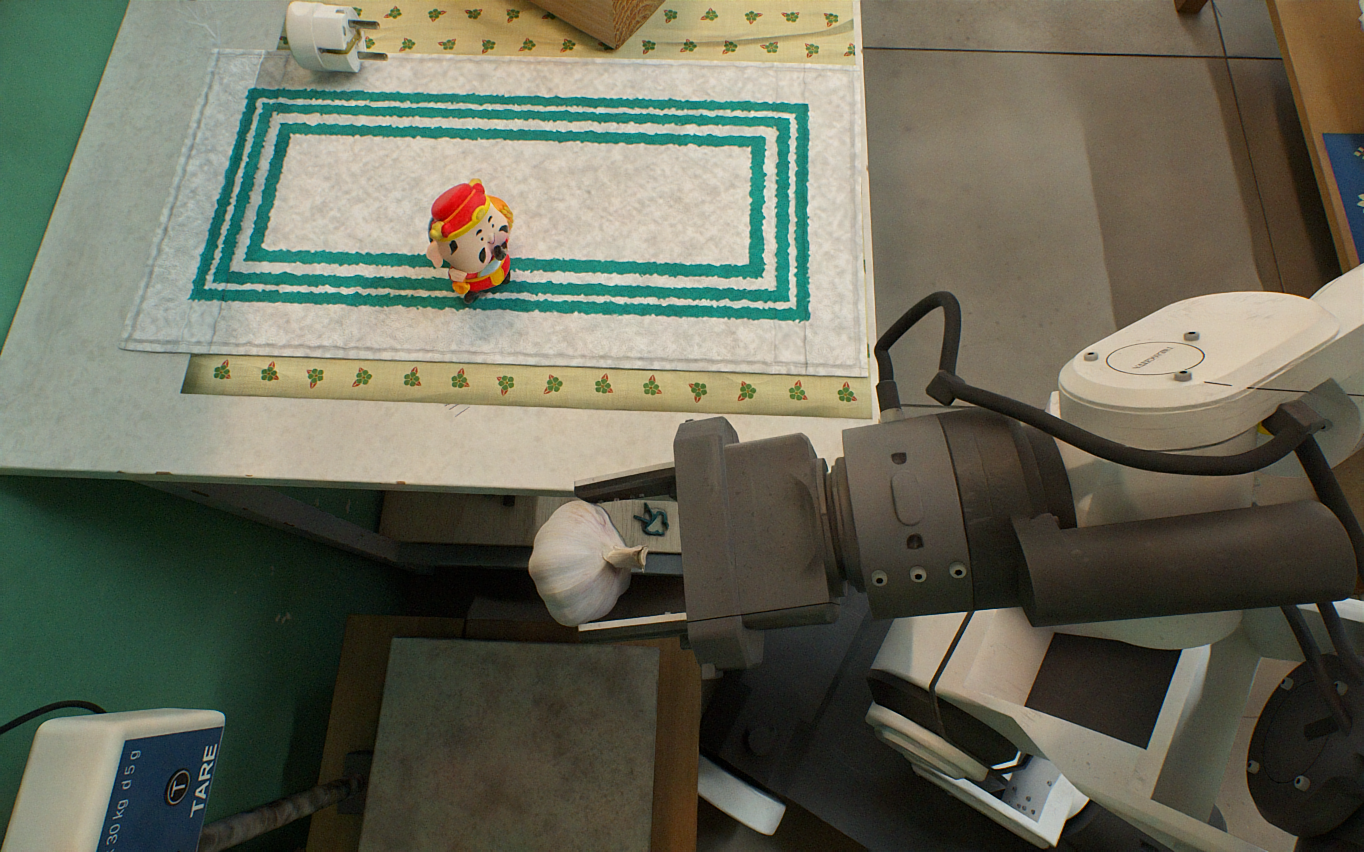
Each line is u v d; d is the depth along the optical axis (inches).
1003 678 22.60
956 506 10.65
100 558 24.04
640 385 19.72
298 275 20.78
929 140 62.70
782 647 42.36
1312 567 8.78
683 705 32.28
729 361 19.83
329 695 40.07
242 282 20.73
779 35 23.51
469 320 20.29
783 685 41.70
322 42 21.56
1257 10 66.96
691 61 23.10
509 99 22.69
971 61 65.37
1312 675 15.35
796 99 22.60
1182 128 62.87
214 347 20.09
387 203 21.52
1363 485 52.83
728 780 39.89
